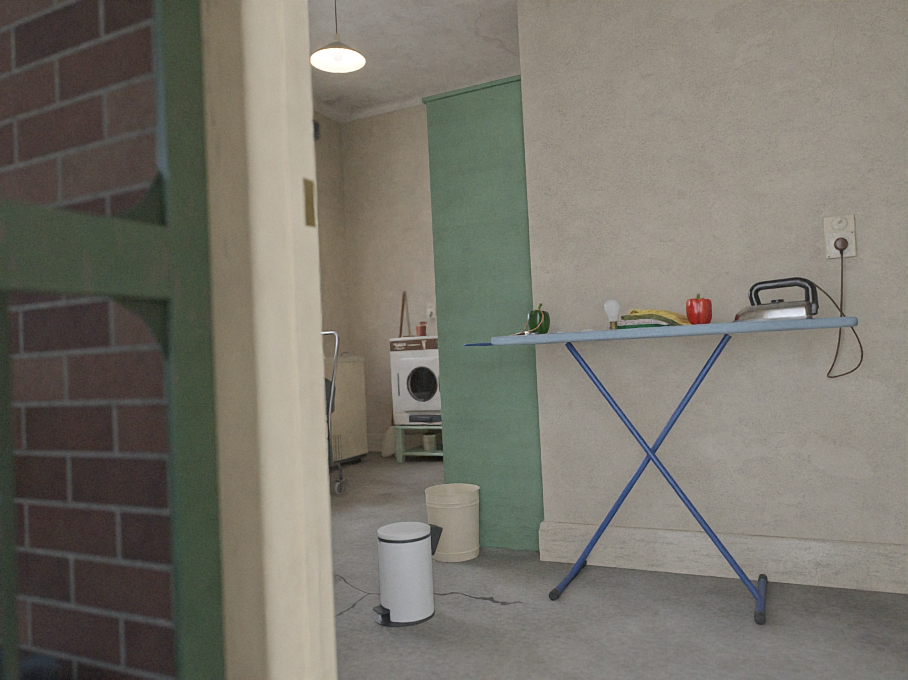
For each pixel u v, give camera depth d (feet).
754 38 7.676
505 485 9.286
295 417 3.878
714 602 6.976
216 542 3.186
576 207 8.562
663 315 7.256
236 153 3.574
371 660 6.027
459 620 6.835
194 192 3.193
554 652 6.005
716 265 7.833
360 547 9.673
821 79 7.380
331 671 4.038
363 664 5.956
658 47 8.137
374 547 9.637
